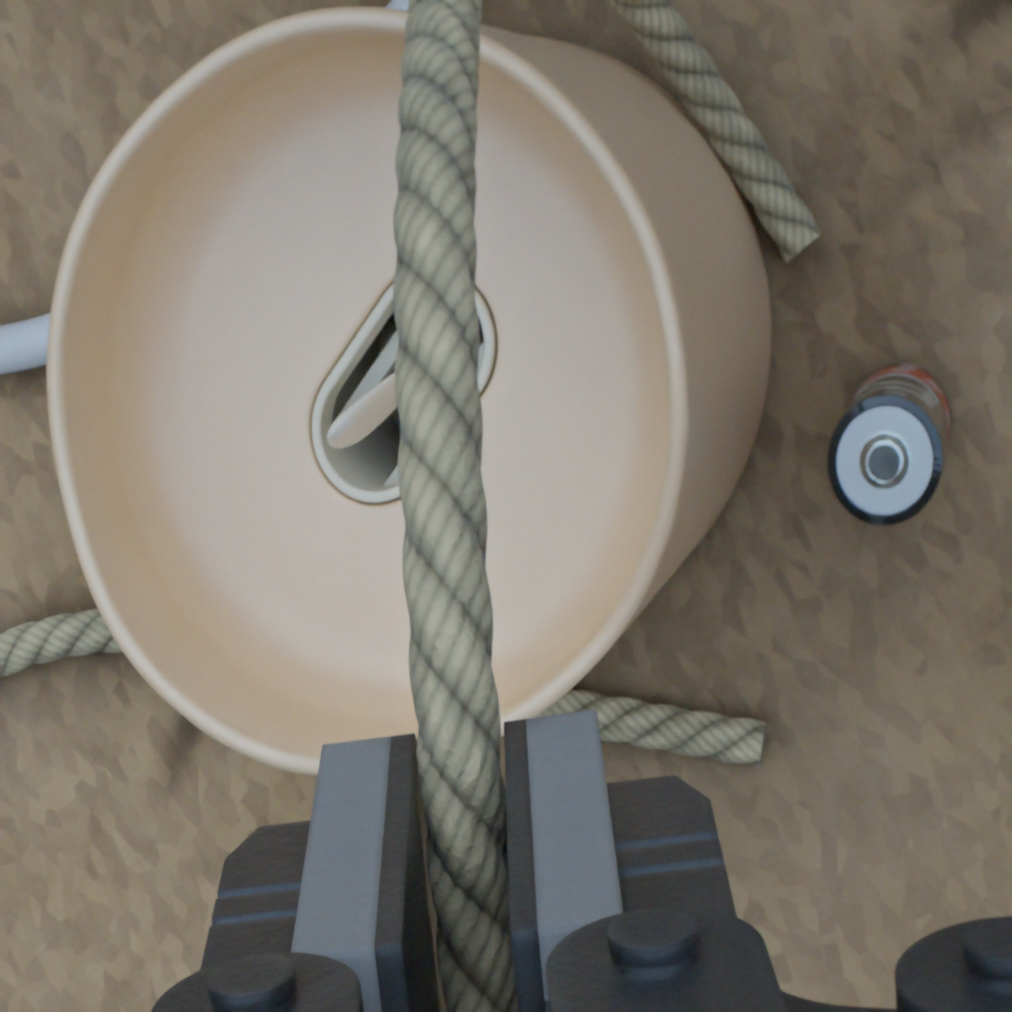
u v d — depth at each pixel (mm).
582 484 289
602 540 289
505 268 287
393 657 300
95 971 403
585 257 284
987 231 341
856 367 350
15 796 401
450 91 182
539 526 292
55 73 374
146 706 391
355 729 293
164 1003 138
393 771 168
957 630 353
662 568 281
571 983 133
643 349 283
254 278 295
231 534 303
